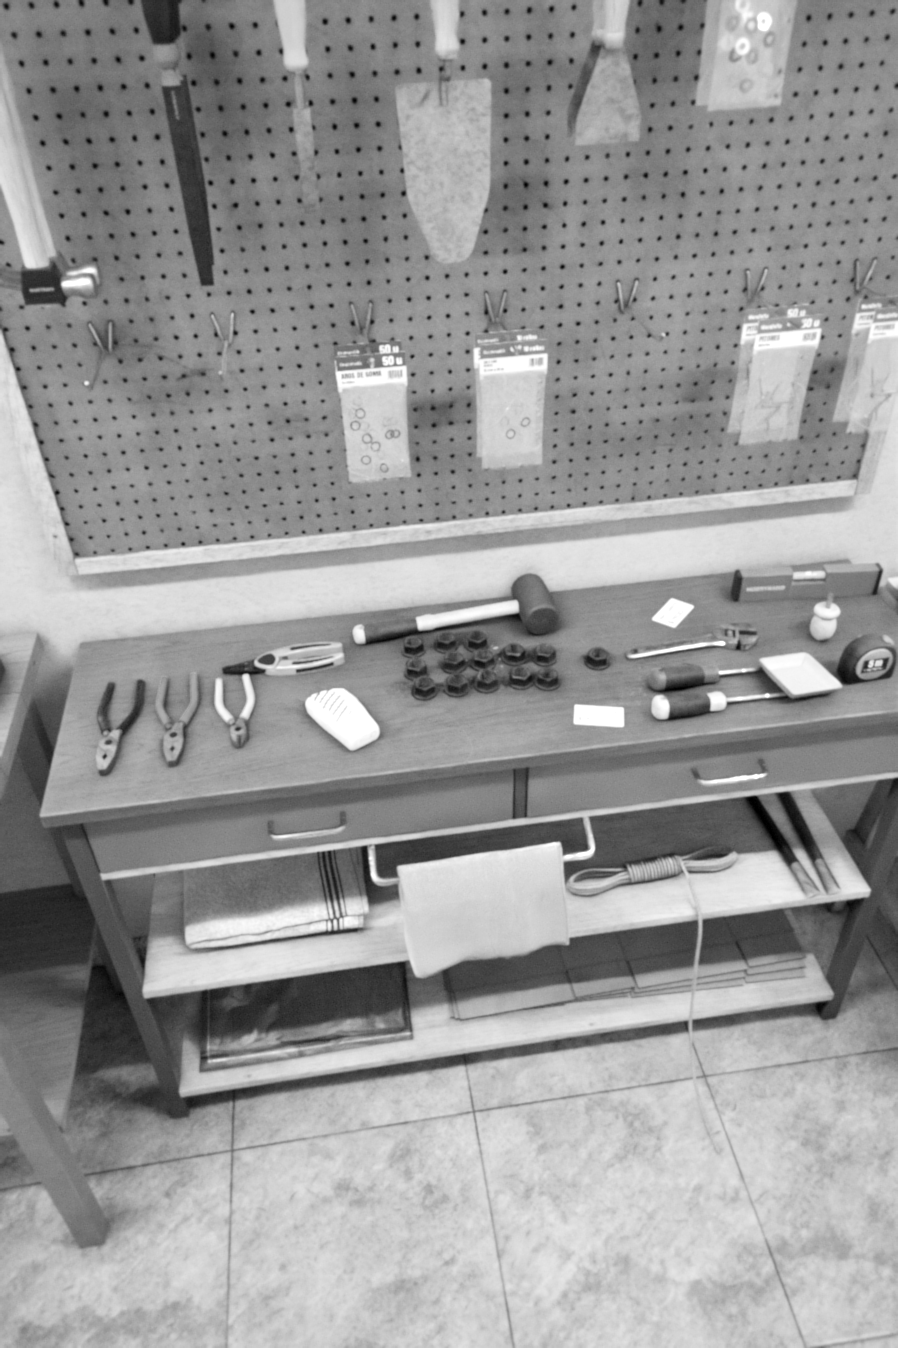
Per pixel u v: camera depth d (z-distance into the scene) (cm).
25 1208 173.0
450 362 138.1
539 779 142.6
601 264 133.2
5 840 184.7
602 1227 167.5
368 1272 163.3
